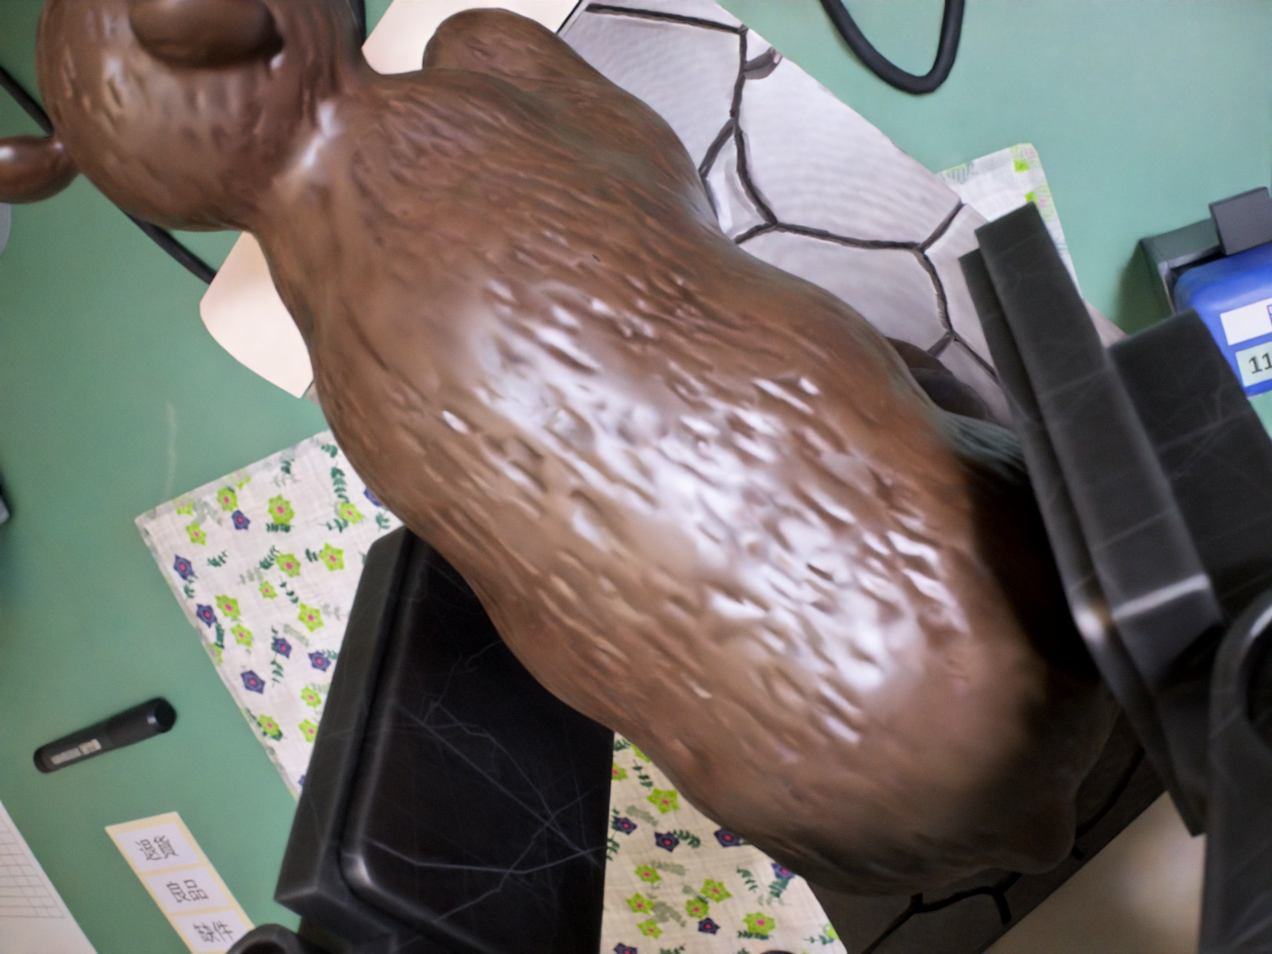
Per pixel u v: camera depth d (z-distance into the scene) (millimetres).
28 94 439
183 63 76
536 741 101
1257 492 59
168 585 518
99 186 87
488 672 100
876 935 124
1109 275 337
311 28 83
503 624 89
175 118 79
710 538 76
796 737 77
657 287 81
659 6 132
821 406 78
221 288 147
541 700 105
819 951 477
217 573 503
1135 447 57
